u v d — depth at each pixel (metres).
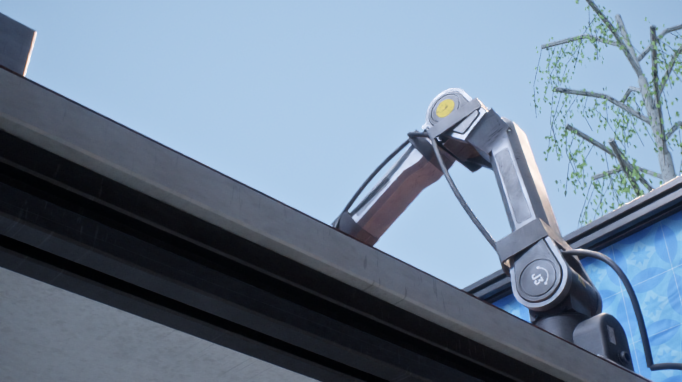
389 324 0.568
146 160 0.475
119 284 0.475
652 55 8.822
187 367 0.655
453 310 0.604
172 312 0.492
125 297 0.477
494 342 0.627
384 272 0.572
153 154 0.481
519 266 0.899
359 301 0.558
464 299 0.619
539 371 0.661
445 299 0.604
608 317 0.836
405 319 0.581
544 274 0.875
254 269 0.510
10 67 0.444
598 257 0.848
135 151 0.473
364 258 0.564
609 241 1.622
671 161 9.031
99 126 0.464
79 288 0.468
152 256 0.461
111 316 0.590
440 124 1.065
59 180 0.443
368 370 0.554
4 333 0.608
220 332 0.511
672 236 1.539
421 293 0.589
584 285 0.890
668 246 1.537
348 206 1.123
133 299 0.479
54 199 0.449
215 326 0.507
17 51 0.452
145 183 0.471
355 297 0.557
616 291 1.584
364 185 1.117
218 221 0.501
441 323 0.603
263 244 0.521
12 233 0.425
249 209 0.512
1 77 0.435
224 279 0.488
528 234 0.908
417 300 0.582
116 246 0.449
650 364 0.788
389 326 0.569
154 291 0.472
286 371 0.662
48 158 0.445
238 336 0.516
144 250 0.460
